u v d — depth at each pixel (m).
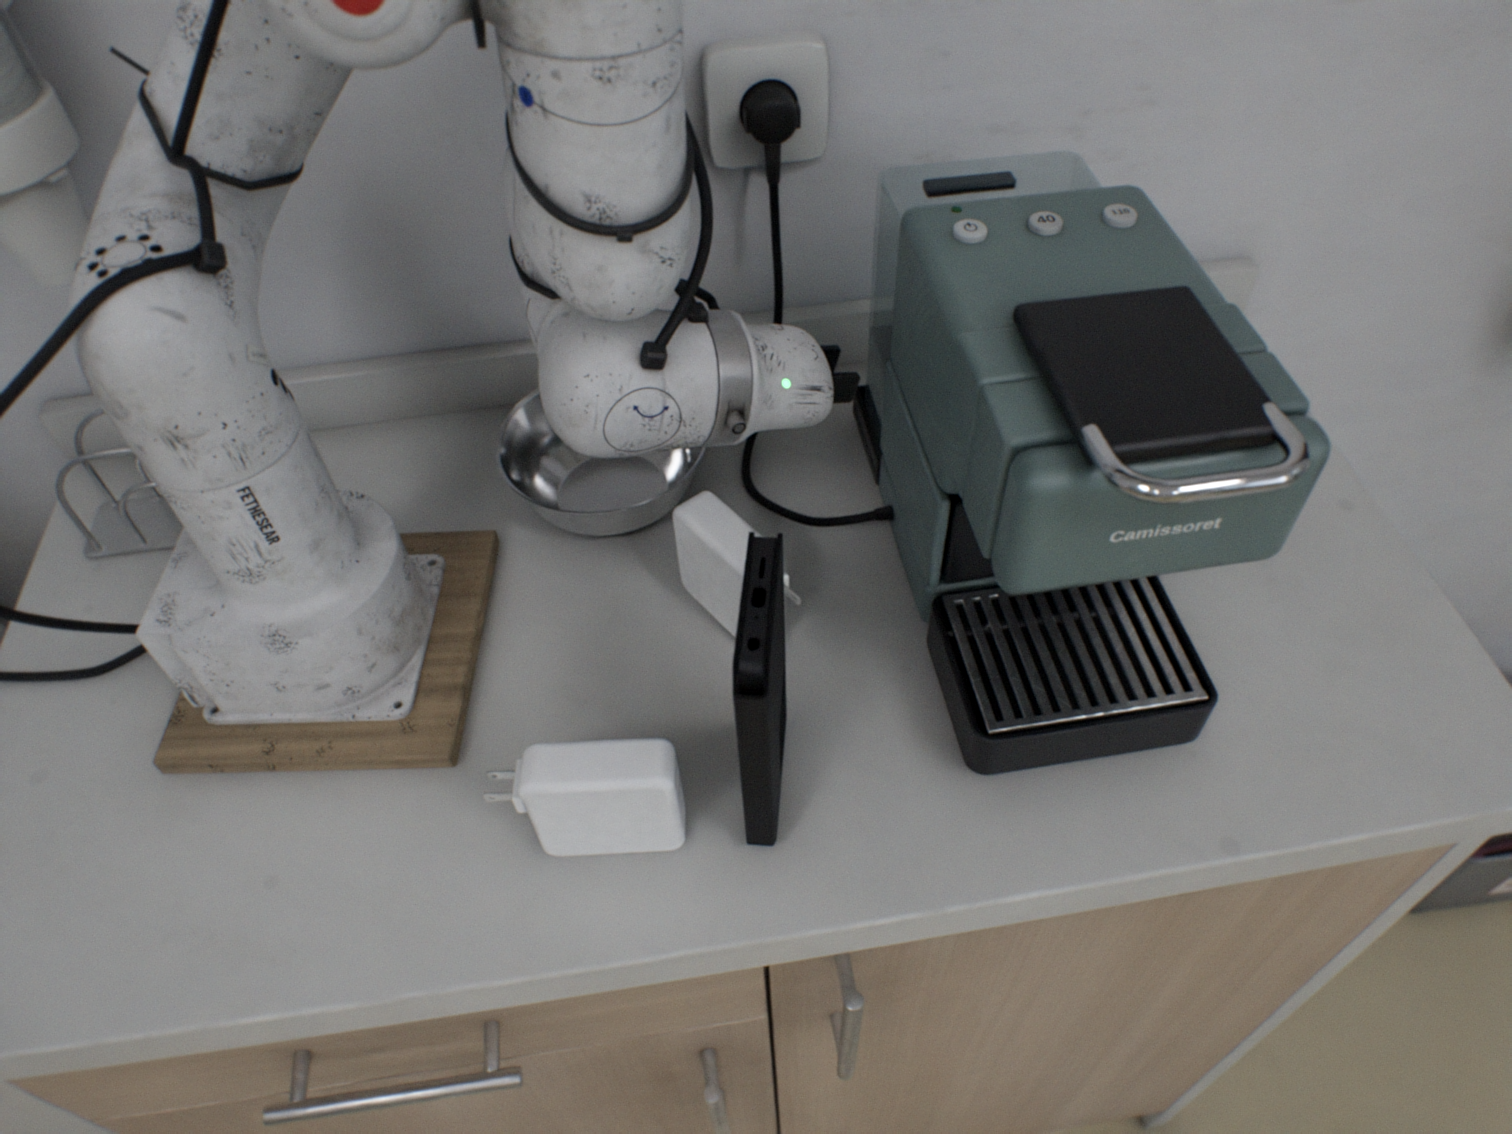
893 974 0.681
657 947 0.549
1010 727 0.572
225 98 0.500
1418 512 1.170
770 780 0.517
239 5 0.474
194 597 0.596
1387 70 0.748
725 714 0.641
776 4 0.652
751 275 0.801
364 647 0.606
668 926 0.556
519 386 0.821
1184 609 0.684
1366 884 0.701
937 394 0.551
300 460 0.541
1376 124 0.781
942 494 0.584
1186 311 0.487
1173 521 0.465
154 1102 0.660
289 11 0.371
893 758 0.618
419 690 0.641
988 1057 0.884
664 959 0.547
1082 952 0.709
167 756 0.615
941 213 0.569
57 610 0.710
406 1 0.375
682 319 0.542
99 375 0.455
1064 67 0.711
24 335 0.739
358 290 0.757
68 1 0.585
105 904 0.571
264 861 0.586
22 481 0.837
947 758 0.617
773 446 0.795
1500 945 1.416
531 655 0.674
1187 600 0.688
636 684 0.658
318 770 0.620
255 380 0.493
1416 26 0.724
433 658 0.657
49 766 0.629
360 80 0.646
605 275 0.479
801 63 0.665
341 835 0.595
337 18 0.372
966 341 0.496
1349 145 0.792
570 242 0.469
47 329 0.739
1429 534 1.207
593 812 0.542
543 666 0.669
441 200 0.715
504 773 0.547
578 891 0.570
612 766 0.528
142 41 0.608
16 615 0.547
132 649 0.663
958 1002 0.750
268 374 0.504
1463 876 1.339
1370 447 1.070
